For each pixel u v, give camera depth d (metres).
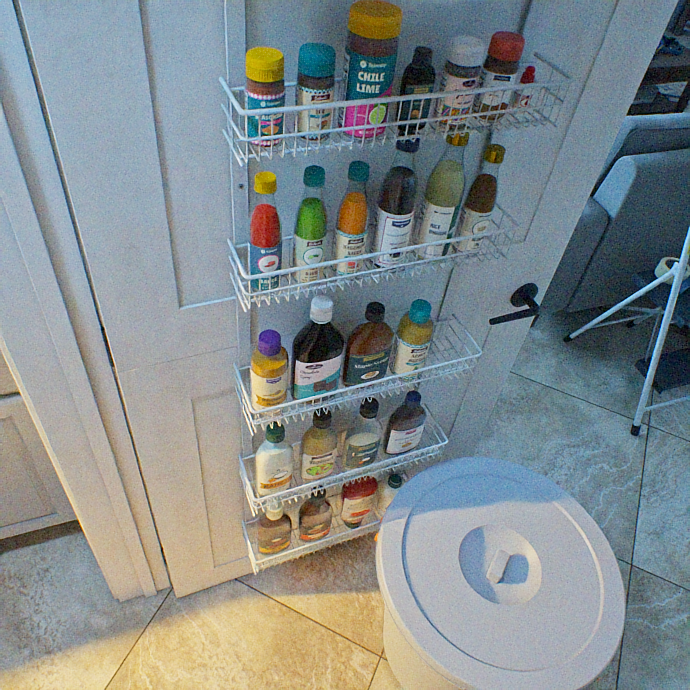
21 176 0.757
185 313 0.977
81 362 1.012
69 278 0.901
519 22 0.834
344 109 0.712
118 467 1.269
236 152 0.735
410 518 1.381
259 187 0.788
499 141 0.960
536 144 1.009
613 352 2.584
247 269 0.952
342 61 0.778
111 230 0.821
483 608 1.260
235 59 0.716
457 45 0.743
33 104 0.713
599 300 2.580
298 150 0.753
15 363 0.980
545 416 2.311
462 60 0.750
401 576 1.281
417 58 0.739
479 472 1.475
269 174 0.794
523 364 2.490
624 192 2.155
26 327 0.937
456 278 1.165
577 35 0.885
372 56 0.694
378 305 1.042
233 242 0.909
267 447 1.220
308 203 0.849
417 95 0.734
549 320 2.689
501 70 0.786
